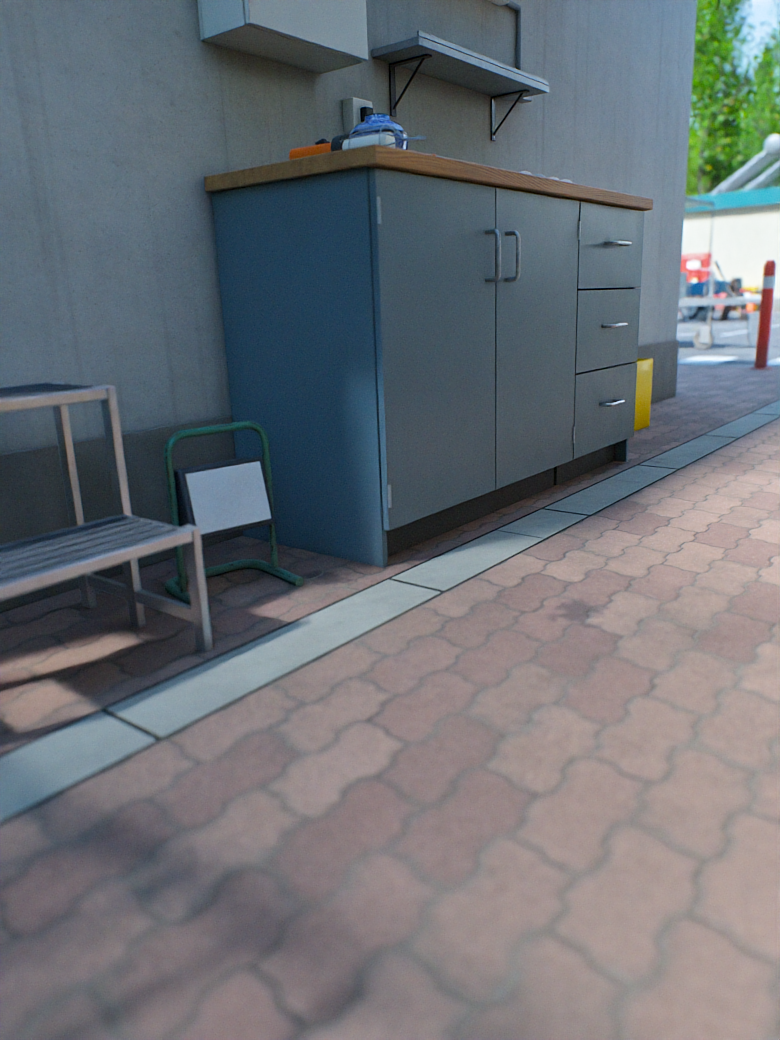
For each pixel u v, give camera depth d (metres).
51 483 1.659
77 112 1.603
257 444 1.973
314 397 1.813
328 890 0.821
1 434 1.575
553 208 2.141
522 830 0.903
